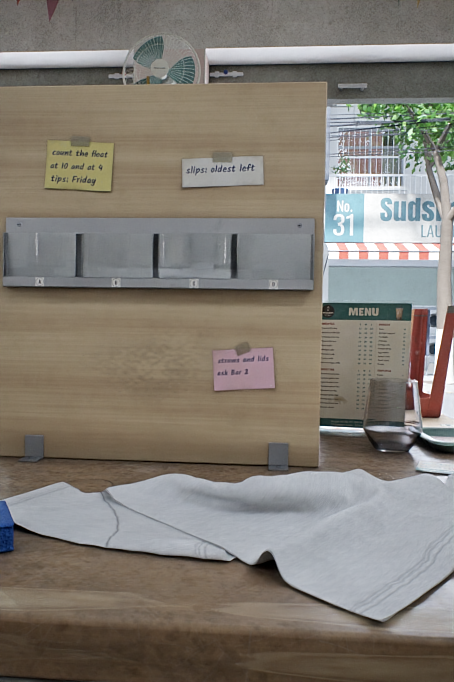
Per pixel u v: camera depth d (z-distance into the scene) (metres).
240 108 0.698
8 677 0.348
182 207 0.706
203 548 0.421
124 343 0.717
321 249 0.695
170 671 0.329
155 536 0.448
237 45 3.127
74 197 0.716
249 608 0.349
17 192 0.722
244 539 0.449
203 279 0.695
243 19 3.121
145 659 0.330
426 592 0.374
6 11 3.219
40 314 0.724
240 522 0.487
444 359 2.276
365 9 3.071
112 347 0.718
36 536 0.461
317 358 0.699
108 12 3.176
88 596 0.361
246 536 0.456
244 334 0.705
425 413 2.301
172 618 0.335
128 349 0.717
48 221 0.716
